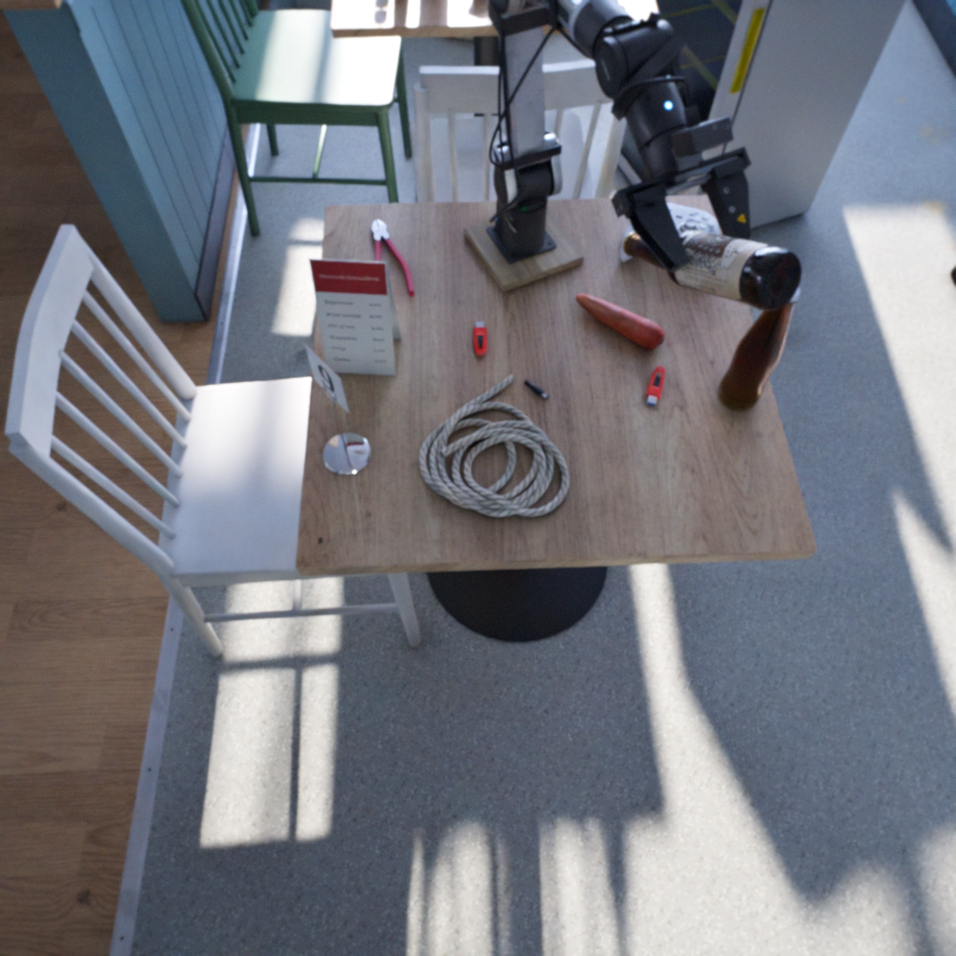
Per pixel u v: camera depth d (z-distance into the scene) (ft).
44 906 4.887
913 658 5.671
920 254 7.693
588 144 4.961
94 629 5.785
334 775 5.273
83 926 4.833
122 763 5.313
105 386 6.898
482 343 3.981
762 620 5.816
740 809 5.165
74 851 5.043
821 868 4.990
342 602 5.889
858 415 6.737
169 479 4.699
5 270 7.596
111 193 5.993
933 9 9.466
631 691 5.554
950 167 8.333
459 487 3.542
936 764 5.306
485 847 5.052
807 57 6.234
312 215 7.975
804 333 7.193
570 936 4.804
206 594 5.922
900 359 7.041
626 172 8.169
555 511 3.534
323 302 3.601
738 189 2.694
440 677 5.605
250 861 5.013
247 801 5.192
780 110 6.606
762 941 4.790
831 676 5.606
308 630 5.780
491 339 4.034
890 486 6.386
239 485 4.678
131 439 6.620
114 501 6.322
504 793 5.215
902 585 5.954
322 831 5.100
